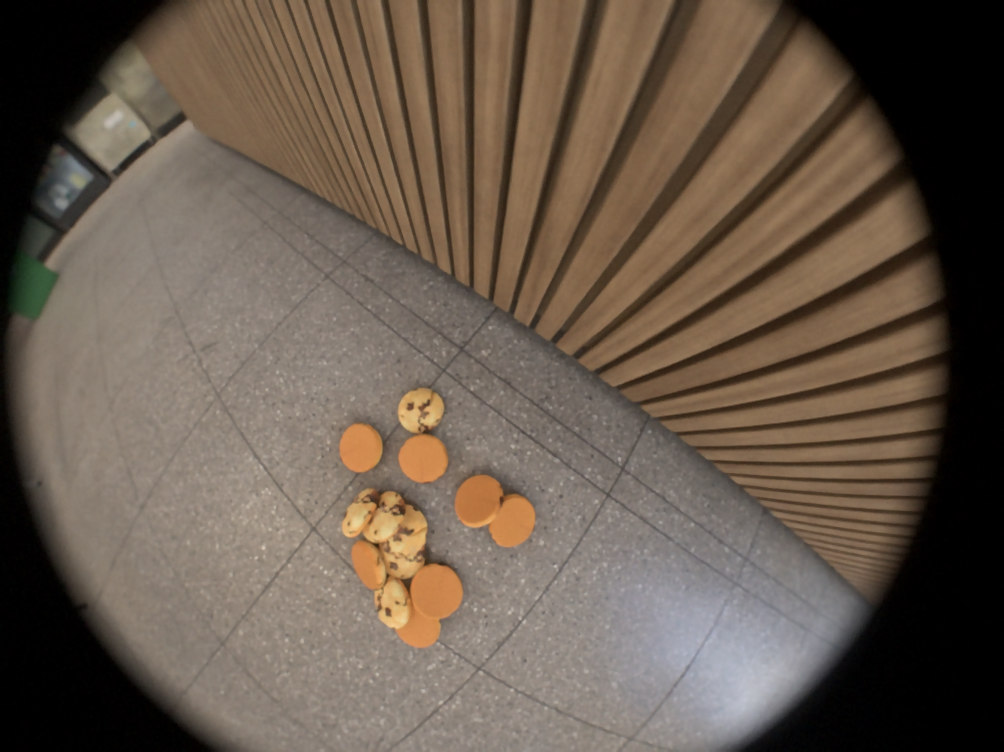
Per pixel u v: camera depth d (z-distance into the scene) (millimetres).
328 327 509
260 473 402
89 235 764
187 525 351
